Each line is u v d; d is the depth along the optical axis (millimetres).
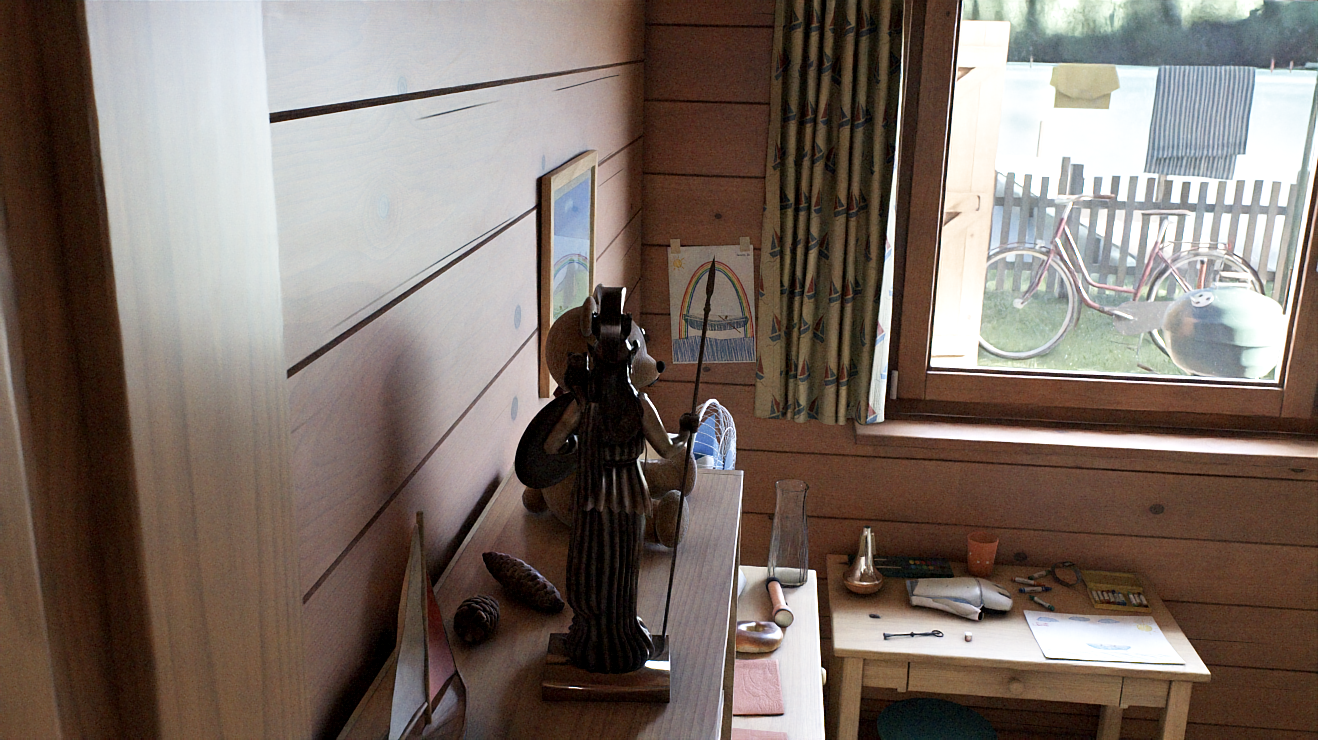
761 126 2807
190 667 391
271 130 774
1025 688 2608
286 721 471
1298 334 2839
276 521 451
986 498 3004
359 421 968
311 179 844
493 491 1458
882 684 2644
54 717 329
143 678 370
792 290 2854
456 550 1296
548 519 1317
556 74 1741
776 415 2847
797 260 2769
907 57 2715
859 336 2834
